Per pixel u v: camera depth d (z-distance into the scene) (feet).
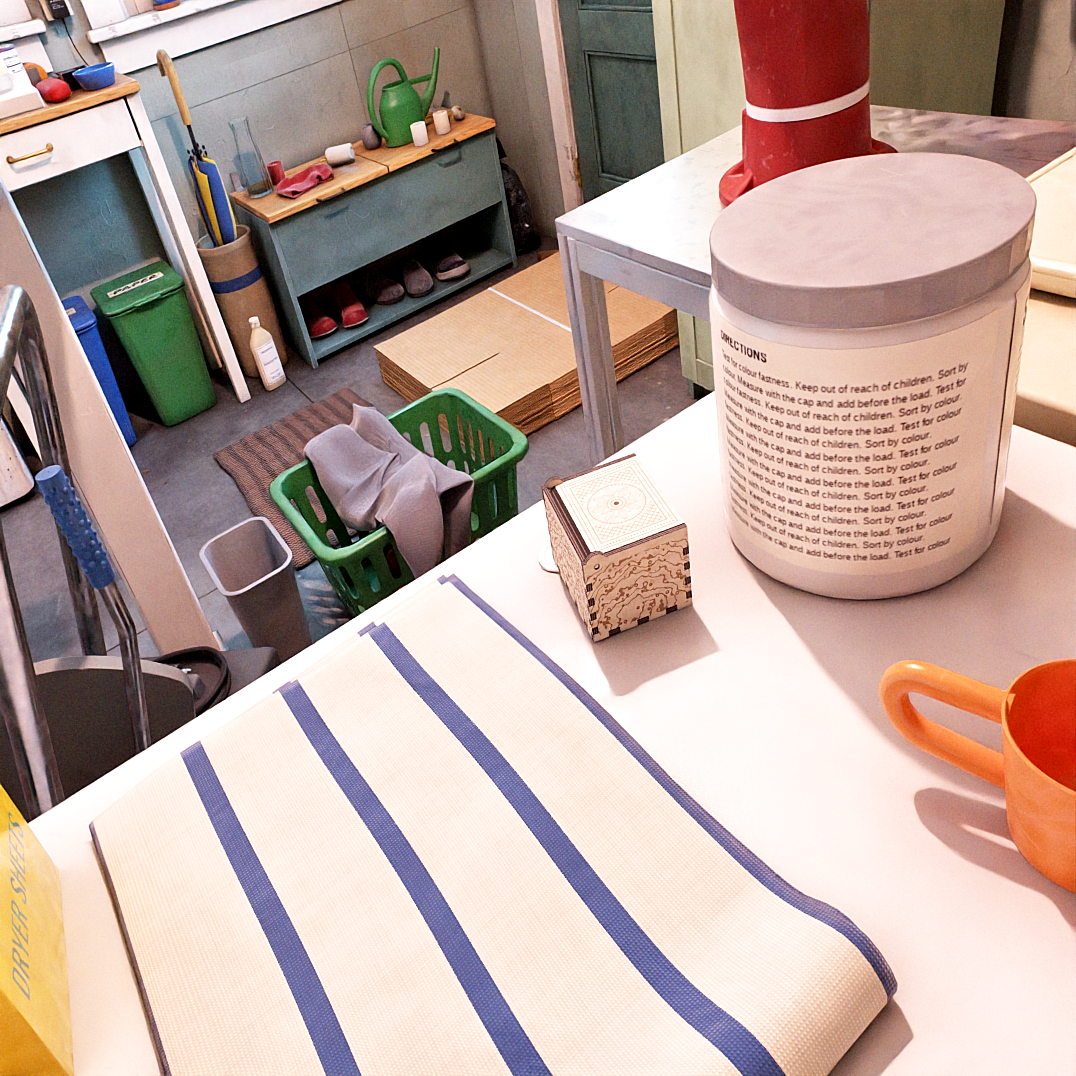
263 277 9.856
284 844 1.219
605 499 1.434
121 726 2.910
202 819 1.281
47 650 7.117
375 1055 0.983
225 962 1.105
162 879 1.217
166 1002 1.087
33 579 7.945
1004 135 3.505
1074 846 0.937
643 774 1.169
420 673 1.408
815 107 3.276
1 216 4.435
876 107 4.067
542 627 1.457
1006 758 0.982
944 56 5.525
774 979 0.917
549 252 10.928
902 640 1.284
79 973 1.164
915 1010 0.925
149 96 9.423
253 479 8.396
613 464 1.502
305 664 1.513
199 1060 1.024
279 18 9.795
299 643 6.044
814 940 0.933
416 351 8.976
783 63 3.229
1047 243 1.907
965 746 1.057
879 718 1.194
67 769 2.904
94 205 9.481
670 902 1.037
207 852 1.236
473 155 10.234
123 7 9.094
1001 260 1.121
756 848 1.091
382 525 6.088
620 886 1.067
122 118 8.250
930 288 1.101
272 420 9.304
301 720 1.381
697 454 1.730
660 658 1.353
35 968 1.072
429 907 1.101
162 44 9.286
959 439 1.212
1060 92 5.781
